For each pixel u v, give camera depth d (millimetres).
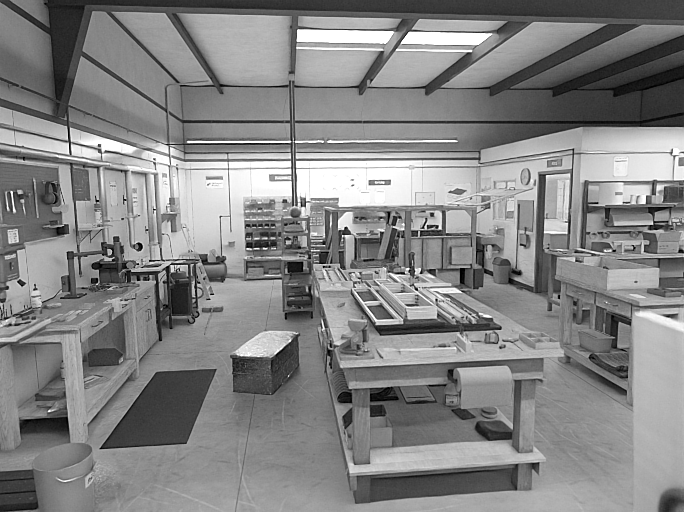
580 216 7081
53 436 3609
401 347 2742
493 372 2552
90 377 4200
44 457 2700
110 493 2909
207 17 6034
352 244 10525
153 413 3958
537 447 3363
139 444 3468
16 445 3452
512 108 10537
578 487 2905
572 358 4798
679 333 1220
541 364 2713
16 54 3814
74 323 3355
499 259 9236
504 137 10597
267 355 4292
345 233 5196
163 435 3593
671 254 6436
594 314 4968
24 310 3639
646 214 6904
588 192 7049
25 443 3512
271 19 6146
